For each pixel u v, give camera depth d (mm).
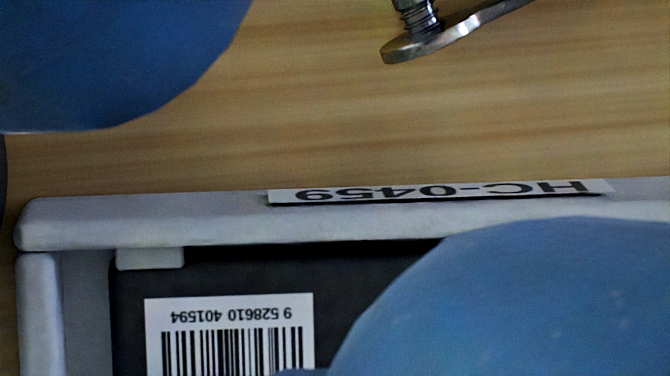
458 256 72
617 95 243
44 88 74
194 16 75
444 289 70
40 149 239
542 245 71
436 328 69
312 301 235
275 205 231
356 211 227
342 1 238
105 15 71
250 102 240
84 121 77
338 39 239
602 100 243
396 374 69
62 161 240
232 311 235
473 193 232
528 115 242
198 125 240
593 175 244
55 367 228
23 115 75
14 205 241
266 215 226
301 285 235
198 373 236
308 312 235
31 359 227
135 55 74
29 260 225
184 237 225
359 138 242
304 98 240
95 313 240
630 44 242
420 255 235
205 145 241
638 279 67
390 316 71
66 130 79
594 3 240
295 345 236
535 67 241
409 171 243
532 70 241
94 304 239
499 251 71
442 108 242
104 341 240
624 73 242
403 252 235
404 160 243
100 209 231
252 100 240
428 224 227
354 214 227
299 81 240
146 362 235
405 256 235
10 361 244
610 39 241
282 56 239
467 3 239
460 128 242
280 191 236
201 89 239
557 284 68
